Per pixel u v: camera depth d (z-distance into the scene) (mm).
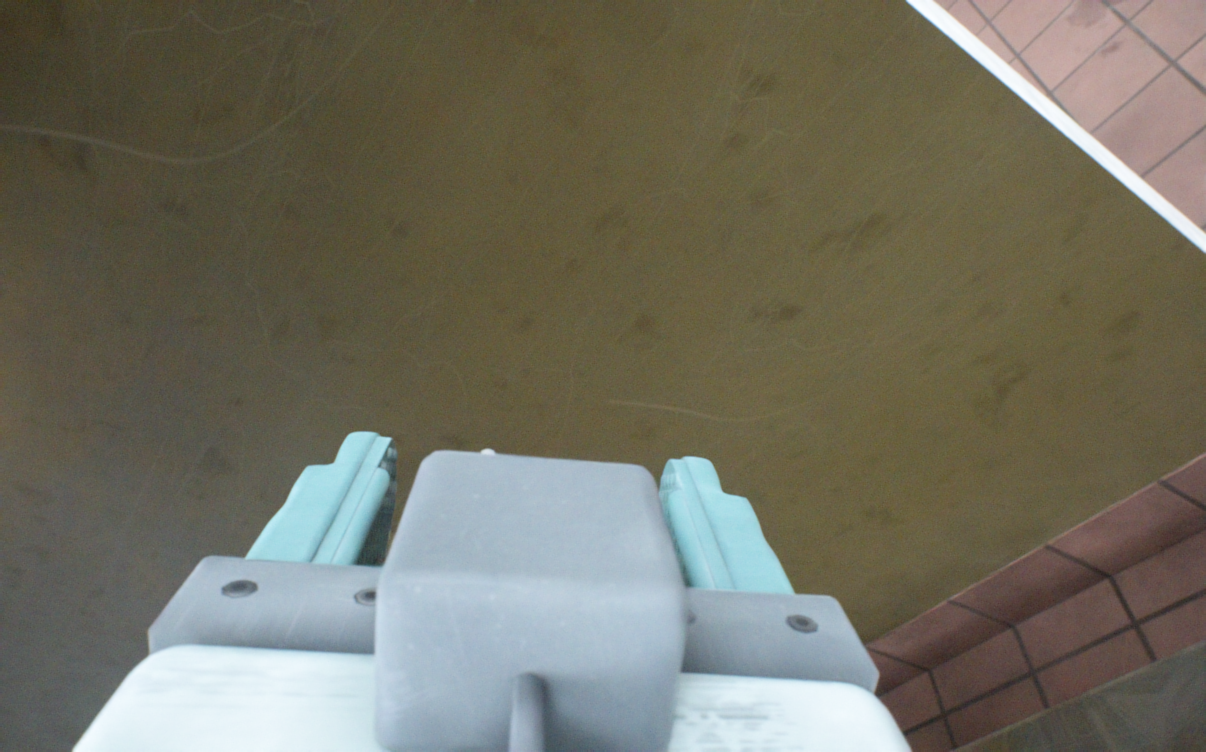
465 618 85
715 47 641
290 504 165
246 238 744
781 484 1026
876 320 844
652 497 109
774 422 945
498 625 86
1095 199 753
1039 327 860
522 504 102
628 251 772
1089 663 1184
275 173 700
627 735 91
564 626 86
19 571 1087
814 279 804
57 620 1174
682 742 97
